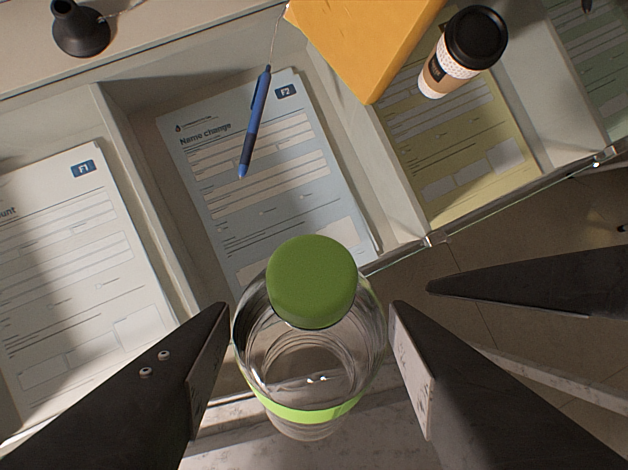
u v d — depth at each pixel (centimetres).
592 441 8.2
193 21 46.2
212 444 95.2
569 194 147.6
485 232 141.4
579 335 142.3
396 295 134.6
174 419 9.7
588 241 146.7
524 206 144.6
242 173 44.2
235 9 47.1
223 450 92.1
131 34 45.1
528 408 9.2
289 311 11.5
